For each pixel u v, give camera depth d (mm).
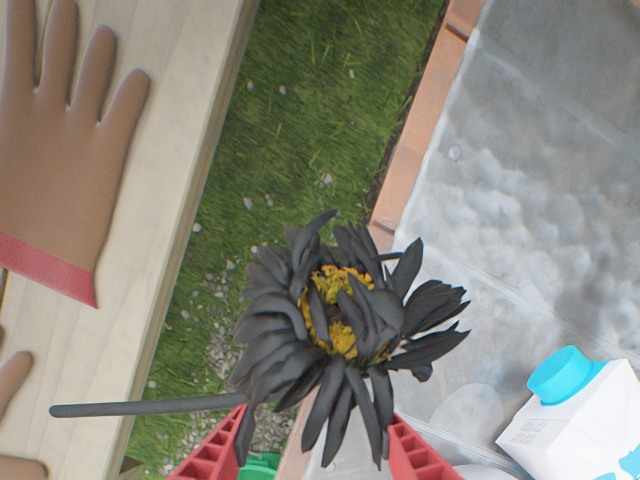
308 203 741
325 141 715
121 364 396
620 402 171
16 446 408
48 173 337
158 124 341
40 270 359
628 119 192
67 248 354
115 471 452
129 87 323
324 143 715
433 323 141
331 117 705
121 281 374
